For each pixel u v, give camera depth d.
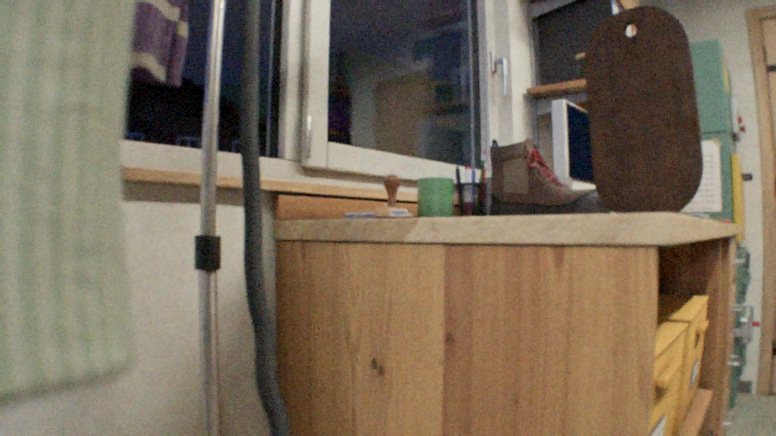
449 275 0.682
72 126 0.184
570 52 1.751
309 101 1.051
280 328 0.907
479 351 0.647
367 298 0.774
